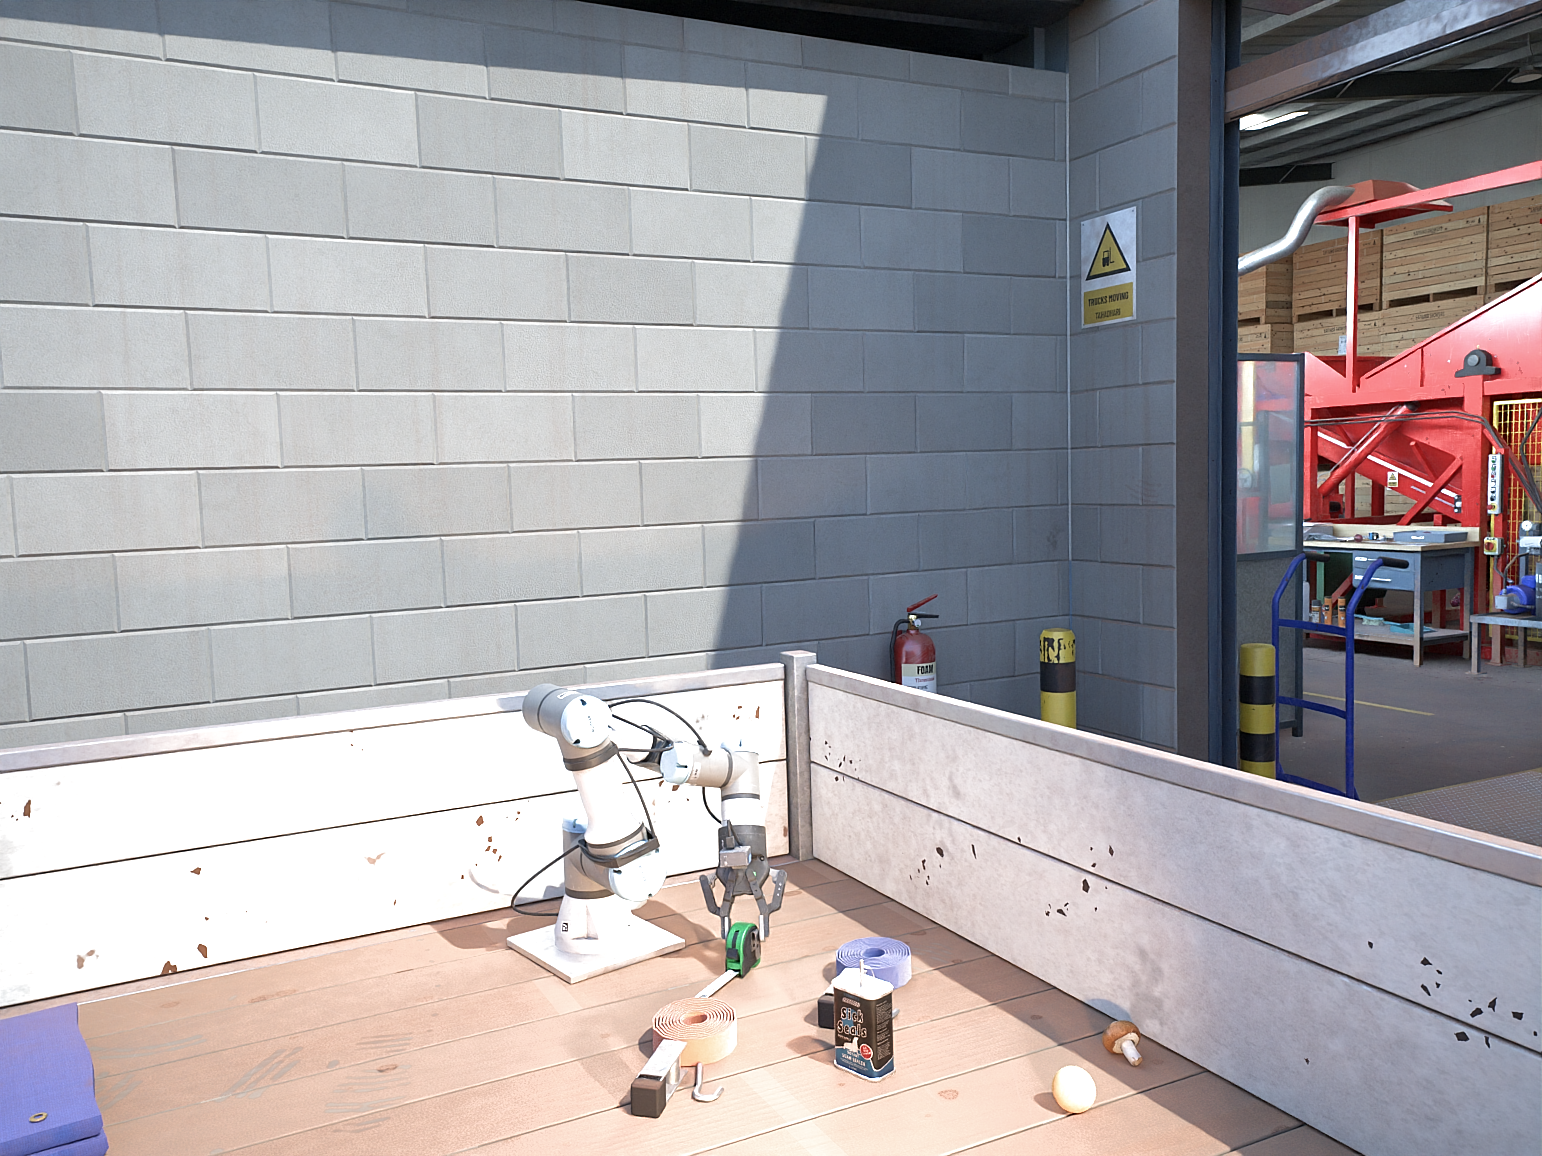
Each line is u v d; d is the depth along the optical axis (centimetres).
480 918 213.7
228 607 321.5
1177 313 396.0
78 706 307.7
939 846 201.1
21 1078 150.8
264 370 322.0
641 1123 144.8
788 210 387.4
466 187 342.4
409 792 208.6
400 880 208.8
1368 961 131.5
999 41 457.2
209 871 195.4
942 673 424.6
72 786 186.3
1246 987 146.3
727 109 376.1
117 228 305.5
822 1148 138.3
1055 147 433.2
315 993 185.0
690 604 380.2
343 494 332.5
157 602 314.1
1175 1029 157.0
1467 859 120.6
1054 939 176.8
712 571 383.0
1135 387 413.1
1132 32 405.0
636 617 372.4
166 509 313.7
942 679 424.7
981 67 416.7
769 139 383.0
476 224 344.2
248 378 320.5
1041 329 434.8
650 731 192.5
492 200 346.1
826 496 399.7
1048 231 433.4
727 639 386.6
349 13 326.5
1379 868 129.5
